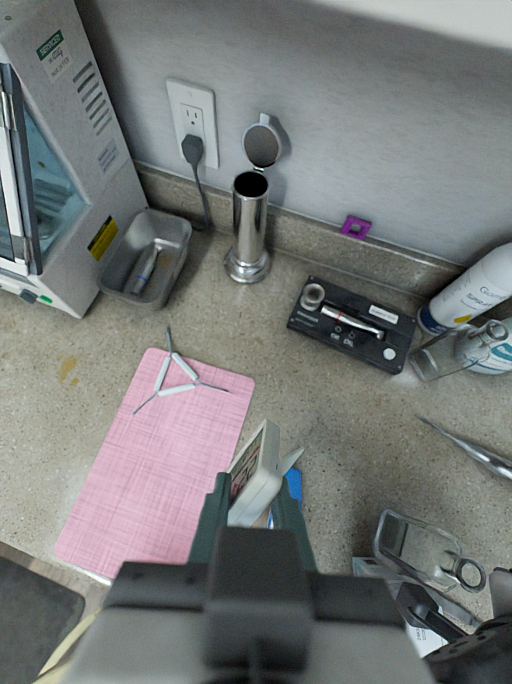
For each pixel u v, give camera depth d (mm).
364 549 437
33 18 305
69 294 488
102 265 541
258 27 327
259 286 583
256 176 439
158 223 570
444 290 499
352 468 474
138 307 549
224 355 532
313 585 120
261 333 549
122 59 409
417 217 461
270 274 594
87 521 435
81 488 451
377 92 341
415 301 584
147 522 437
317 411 503
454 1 62
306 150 430
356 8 68
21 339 529
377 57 314
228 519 209
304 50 331
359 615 108
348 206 487
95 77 396
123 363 520
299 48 331
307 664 91
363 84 339
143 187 593
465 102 321
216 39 351
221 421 490
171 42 370
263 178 434
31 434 475
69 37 346
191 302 566
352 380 524
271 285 585
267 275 593
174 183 553
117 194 514
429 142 366
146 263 569
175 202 598
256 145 407
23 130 334
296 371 526
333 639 99
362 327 527
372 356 509
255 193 467
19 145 336
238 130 439
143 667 87
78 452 468
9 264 411
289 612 87
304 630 87
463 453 488
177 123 456
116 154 479
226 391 500
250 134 398
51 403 493
